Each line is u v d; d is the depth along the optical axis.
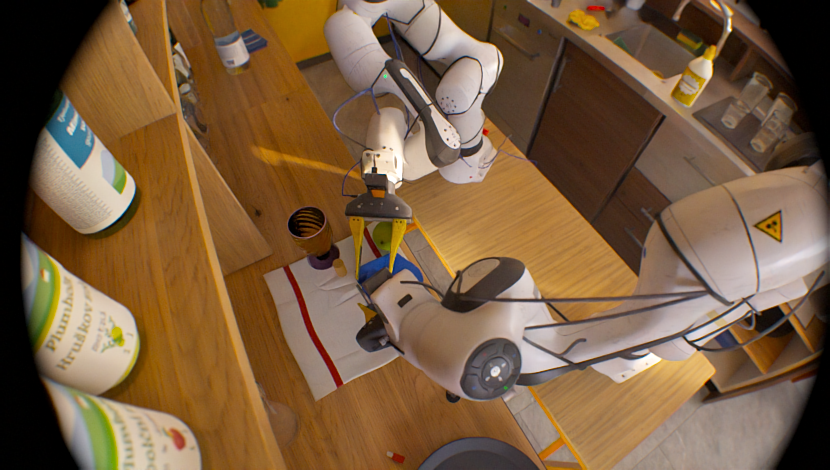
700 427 1.426
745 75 1.216
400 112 0.794
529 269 1.013
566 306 0.959
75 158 0.275
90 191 0.302
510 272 0.407
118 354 0.253
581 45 1.295
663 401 0.836
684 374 0.868
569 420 0.818
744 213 0.269
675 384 0.856
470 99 0.841
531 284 0.418
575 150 1.613
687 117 1.069
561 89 1.520
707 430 1.418
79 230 0.327
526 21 1.499
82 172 0.287
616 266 1.022
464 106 0.846
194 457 0.228
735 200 0.278
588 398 0.842
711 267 0.285
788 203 0.249
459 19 1.928
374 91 0.777
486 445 0.605
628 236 1.545
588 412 0.826
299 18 2.299
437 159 0.765
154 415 0.219
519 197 1.140
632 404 0.834
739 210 0.275
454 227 1.079
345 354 0.691
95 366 0.233
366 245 0.812
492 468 0.594
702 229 0.288
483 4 1.696
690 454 1.372
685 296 0.295
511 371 0.358
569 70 1.430
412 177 0.850
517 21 1.547
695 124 1.054
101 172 0.308
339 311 0.734
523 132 1.887
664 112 1.122
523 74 1.683
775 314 1.247
